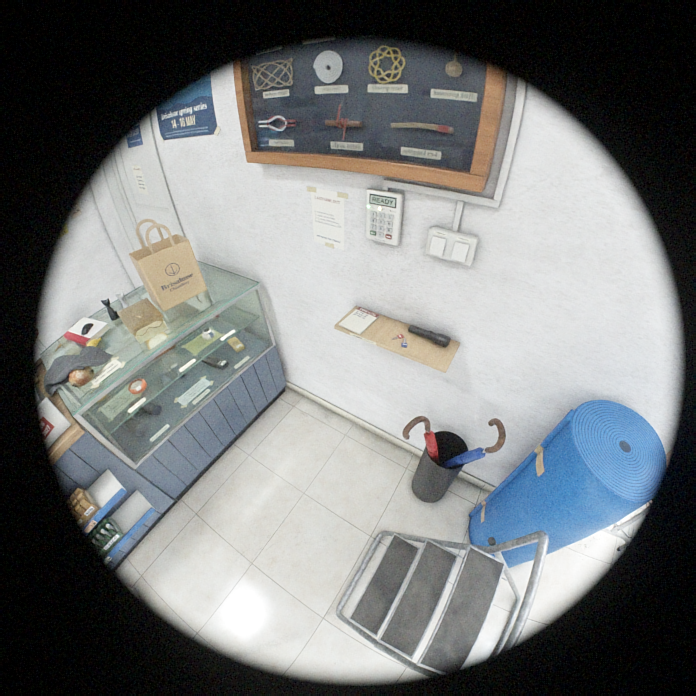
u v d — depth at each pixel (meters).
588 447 0.722
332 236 1.084
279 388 1.997
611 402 0.828
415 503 1.580
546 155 0.594
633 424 0.766
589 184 0.579
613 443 0.726
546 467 0.847
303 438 1.869
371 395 1.642
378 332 1.123
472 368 1.132
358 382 1.628
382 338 1.097
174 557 1.336
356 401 1.775
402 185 0.816
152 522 1.358
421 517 1.526
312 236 1.136
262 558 1.368
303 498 1.597
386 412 1.672
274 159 0.916
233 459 1.755
